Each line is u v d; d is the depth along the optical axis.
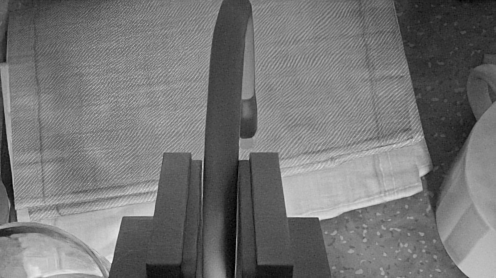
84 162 0.413
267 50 0.420
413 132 0.398
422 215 0.395
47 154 0.418
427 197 0.397
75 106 0.425
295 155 0.398
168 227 0.112
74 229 0.408
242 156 0.403
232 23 0.139
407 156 0.397
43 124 0.424
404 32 0.428
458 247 0.365
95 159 0.413
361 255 0.392
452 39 0.423
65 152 0.417
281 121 0.406
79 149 0.416
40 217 0.410
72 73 0.432
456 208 0.351
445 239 0.377
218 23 0.141
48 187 0.411
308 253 0.119
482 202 0.328
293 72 0.414
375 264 0.390
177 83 0.422
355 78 0.409
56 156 0.417
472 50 0.420
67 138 0.419
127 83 0.426
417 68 0.421
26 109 0.429
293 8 0.423
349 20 0.419
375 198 0.392
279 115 0.408
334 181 0.397
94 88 0.427
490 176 0.331
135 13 0.439
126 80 0.426
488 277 0.360
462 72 0.416
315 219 0.128
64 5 0.454
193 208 0.119
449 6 0.430
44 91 0.431
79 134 0.419
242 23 0.141
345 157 0.399
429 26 0.428
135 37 0.434
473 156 0.335
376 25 0.417
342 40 0.416
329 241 0.397
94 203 0.407
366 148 0.395
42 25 0.449
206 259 0.138
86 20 0.444
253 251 0.108
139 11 0.439
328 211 0.393
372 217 0.398
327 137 0.400
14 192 0.413
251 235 0.111
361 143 0.396
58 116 0.424
